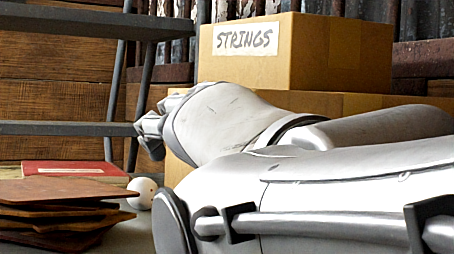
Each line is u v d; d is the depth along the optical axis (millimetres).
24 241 622
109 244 659
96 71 2436
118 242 669
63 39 2380
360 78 814
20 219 616
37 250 621
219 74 894
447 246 110
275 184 206
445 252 113
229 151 398
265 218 186
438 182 132
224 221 208
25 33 2325
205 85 493
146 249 644
